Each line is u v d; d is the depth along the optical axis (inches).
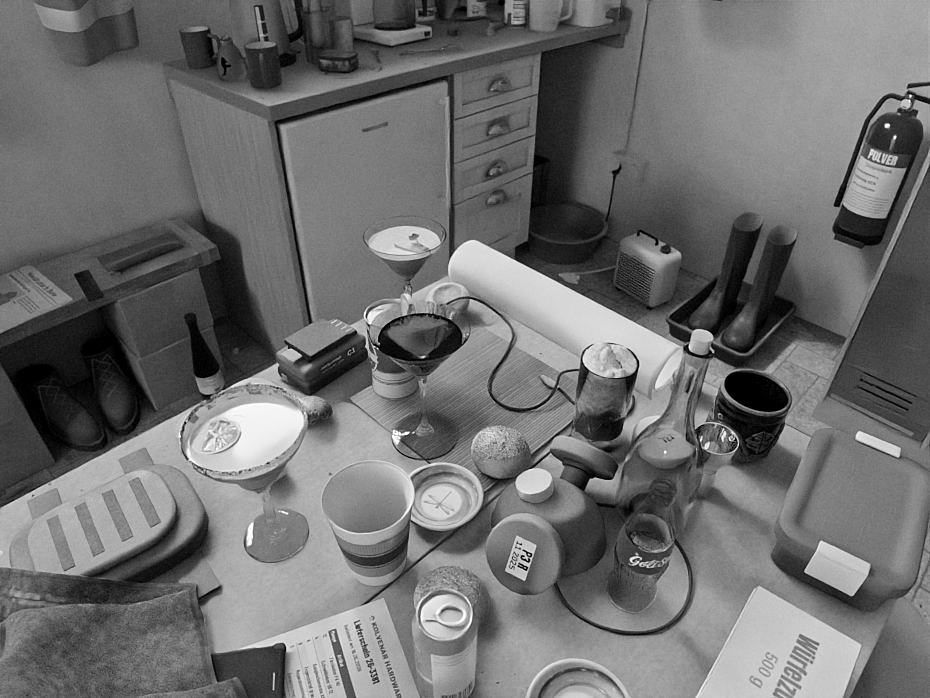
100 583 24.18
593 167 106.33
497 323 40.39
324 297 71.87
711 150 90.16
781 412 28.75
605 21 86.16
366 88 63.07
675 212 98.93
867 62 71.28
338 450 31.71
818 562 24.06
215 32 72.28
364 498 26.21
